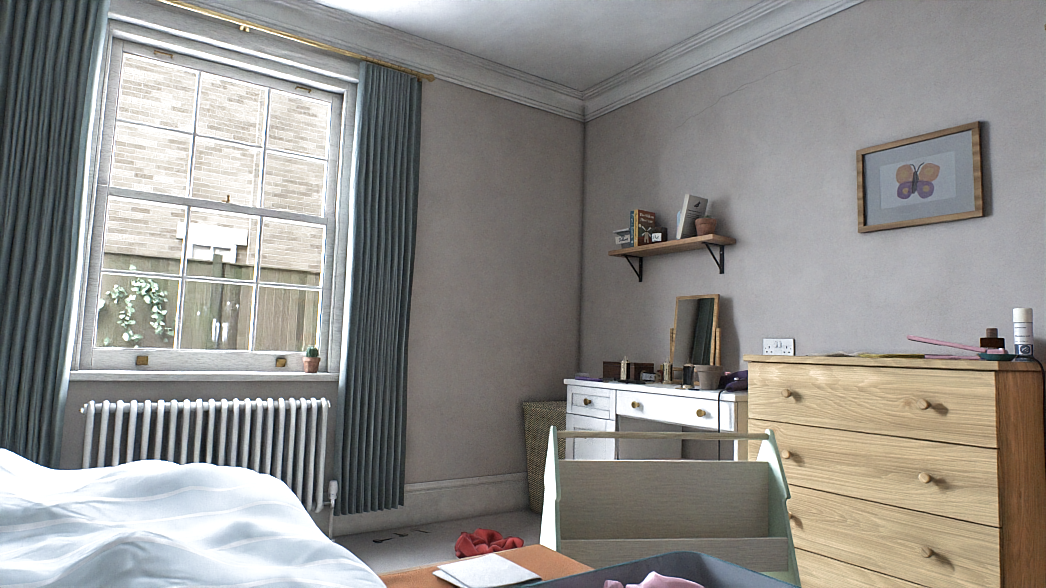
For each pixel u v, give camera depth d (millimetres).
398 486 2952
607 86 3576
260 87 2923
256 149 2902
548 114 3727
